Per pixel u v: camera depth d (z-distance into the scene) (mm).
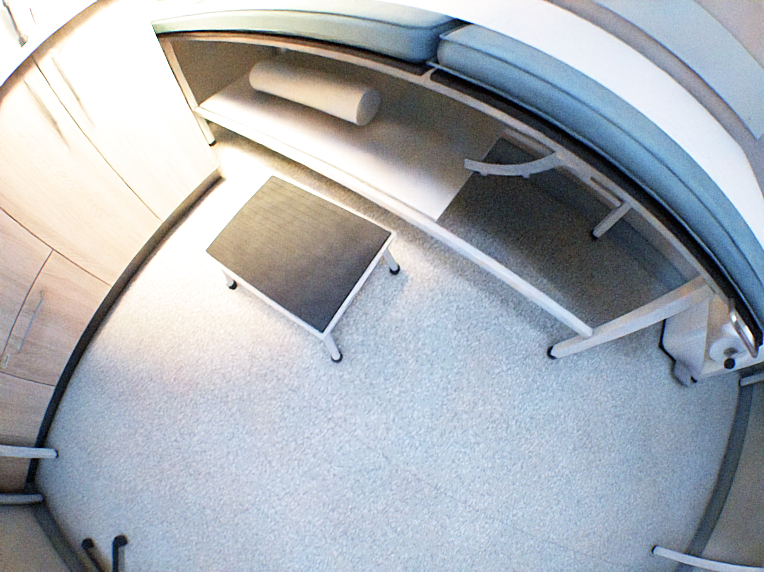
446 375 799
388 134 813
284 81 786
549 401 766
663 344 795
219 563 550
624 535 554
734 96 250
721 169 221
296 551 596
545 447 714
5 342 370
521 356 818
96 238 629
